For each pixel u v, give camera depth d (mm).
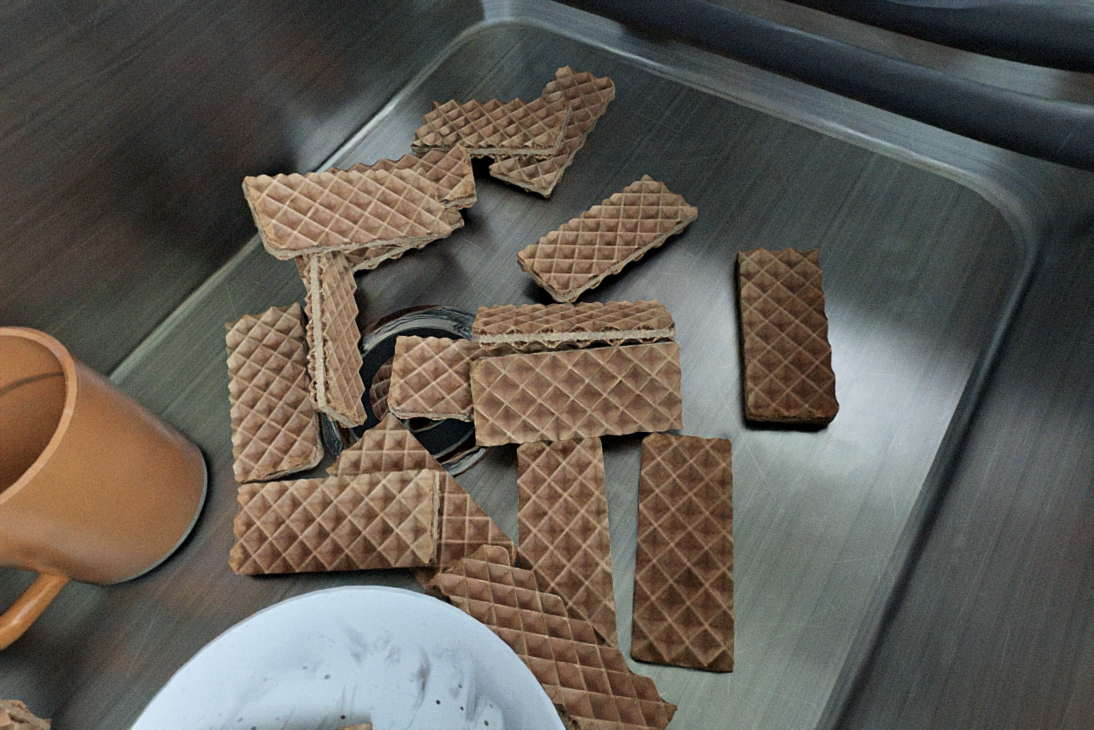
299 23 358
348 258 366
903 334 321
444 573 252
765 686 257
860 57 112
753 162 382
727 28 120
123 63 296
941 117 108
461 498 294
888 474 290
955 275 333
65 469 234
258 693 243
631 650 258
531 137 373
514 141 378
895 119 362
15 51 267
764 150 385
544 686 222
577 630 254
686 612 263
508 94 430
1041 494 198
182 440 310
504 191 391
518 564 288
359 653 250
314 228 311
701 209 370
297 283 374
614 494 298
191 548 307
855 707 241
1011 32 113
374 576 292
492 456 313
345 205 323
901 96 110
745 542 283
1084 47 110
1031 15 112
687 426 310
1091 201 303
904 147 370
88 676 284
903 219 353
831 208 361
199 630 289
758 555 280
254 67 348
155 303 359
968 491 251
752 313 324
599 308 327
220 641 226
